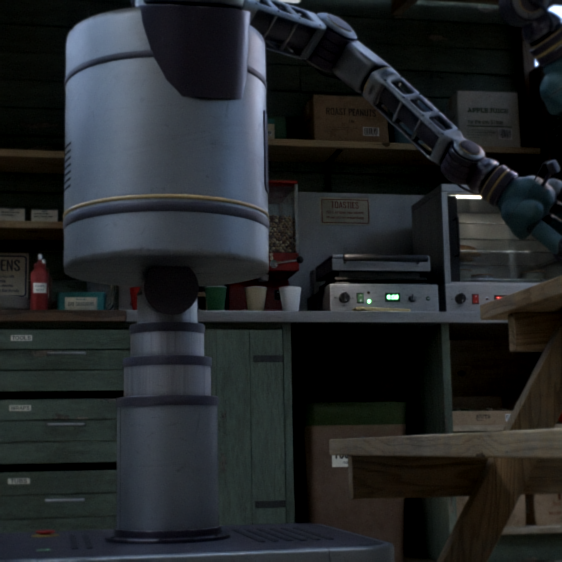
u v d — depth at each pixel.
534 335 2.333
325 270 4.138
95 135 1.733
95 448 3.628
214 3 1.713
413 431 4.250
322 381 4.440
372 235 4.639
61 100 4.490
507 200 2.230
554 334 2.319
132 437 1.734
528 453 1.328
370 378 4.480
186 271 1.779
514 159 4.655
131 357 1.770
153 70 1.717
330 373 4.452
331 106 4.461
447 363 3.923
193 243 1.684
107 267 1.776
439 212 4.168
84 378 3.657
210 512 1.742
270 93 4.665
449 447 1.609
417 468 2.239
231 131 1.749
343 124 4.459
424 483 2.237
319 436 3.906
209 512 1.739
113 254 1.686
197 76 1.712
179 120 1.709
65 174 1.808
